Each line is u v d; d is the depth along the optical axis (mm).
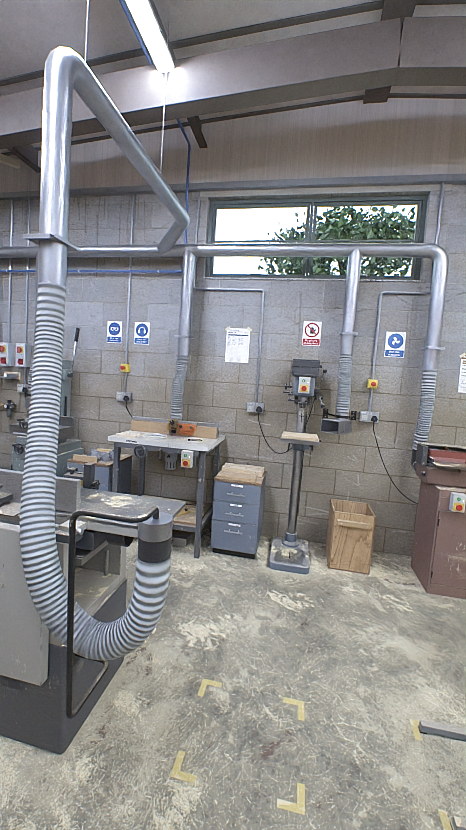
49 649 1207
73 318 3388
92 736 1312
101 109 1524
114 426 3384
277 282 2991
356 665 1741
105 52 2352
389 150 2750
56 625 1027
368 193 2815
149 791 1147
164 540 986
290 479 3089
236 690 1556
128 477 3221
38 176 3355
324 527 3061
